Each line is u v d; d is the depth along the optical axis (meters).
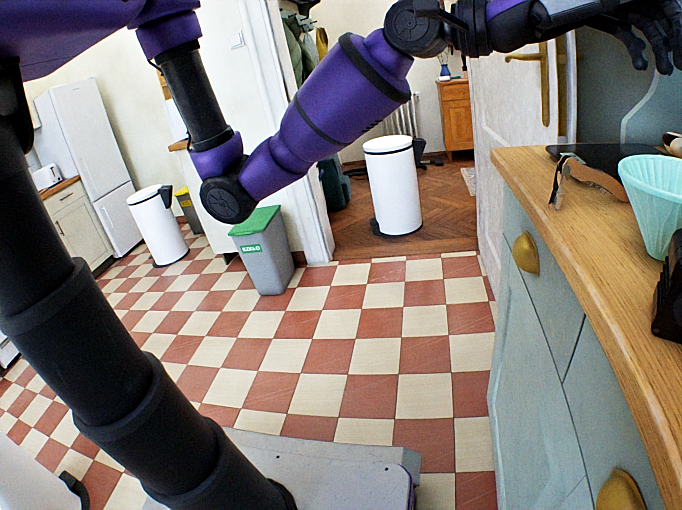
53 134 2.161
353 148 3.732
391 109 0.477
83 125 2.305
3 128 0.206
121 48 2.348
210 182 0.604
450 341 1.345
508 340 0.680
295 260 2.101
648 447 0.140
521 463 0.517
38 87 2.241
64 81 2.531
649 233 0.236
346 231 2.386
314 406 1.191
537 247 0.450
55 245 0.272
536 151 0.559
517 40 0.357
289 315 1.694
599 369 0.257
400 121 3.487
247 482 0.493
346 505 0.622
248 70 1.532
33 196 0.248
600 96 0.885
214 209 0.646
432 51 0.422
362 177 3.357
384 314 1.573
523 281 0.542
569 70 0.548
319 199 1.968
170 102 1.719
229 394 1.296
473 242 1.947
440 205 2.475
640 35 0.588
